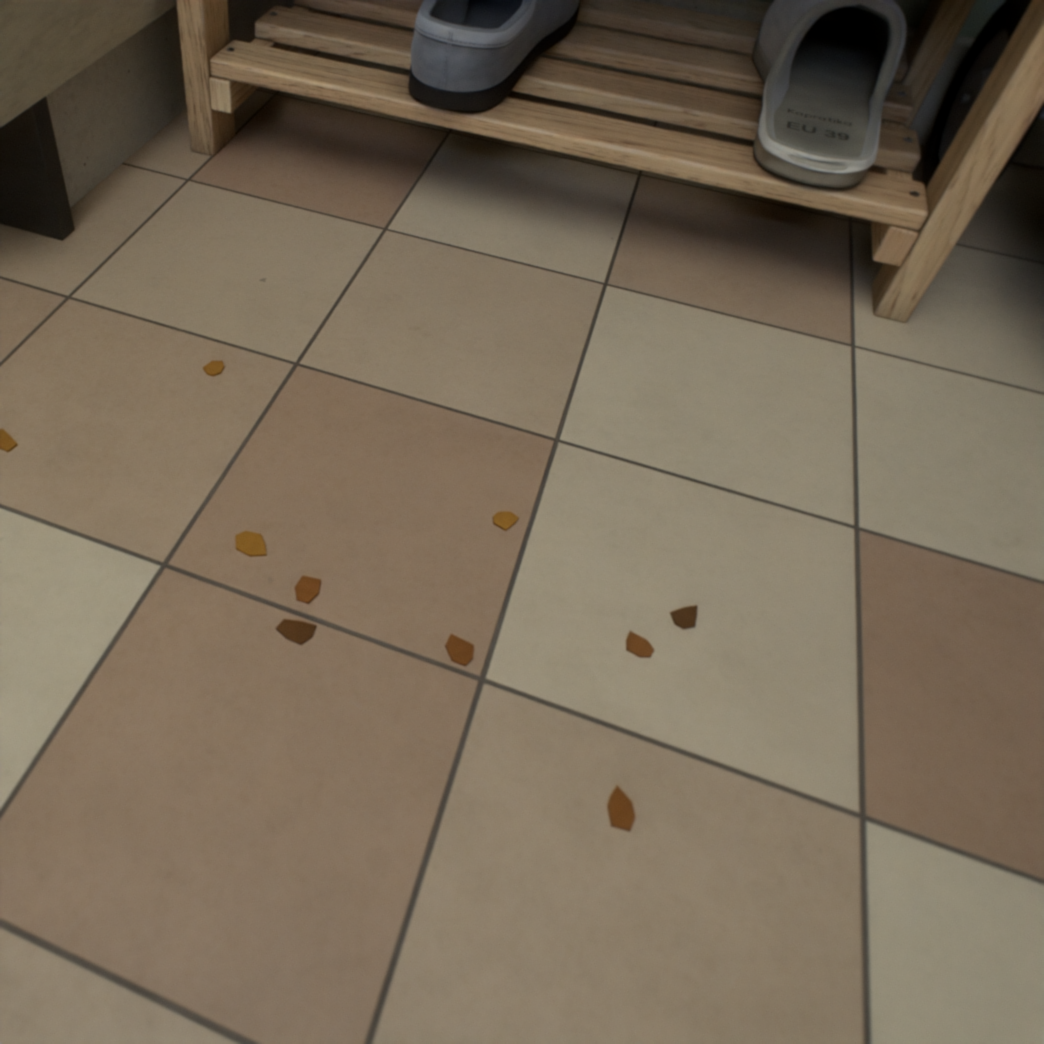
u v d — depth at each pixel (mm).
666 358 570
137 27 642
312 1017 312
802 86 640
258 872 345
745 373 563
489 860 351
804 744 391
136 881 341
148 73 709
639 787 374
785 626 433
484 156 742
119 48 662
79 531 455
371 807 364
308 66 663
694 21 756
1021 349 592
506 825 361
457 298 605
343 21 725
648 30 760
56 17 557
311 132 758
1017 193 736
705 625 431
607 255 648
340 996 317
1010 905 348
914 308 596
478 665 411
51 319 571
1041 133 747
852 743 392
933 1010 322
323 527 463
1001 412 547
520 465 500
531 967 326
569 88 661
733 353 576
